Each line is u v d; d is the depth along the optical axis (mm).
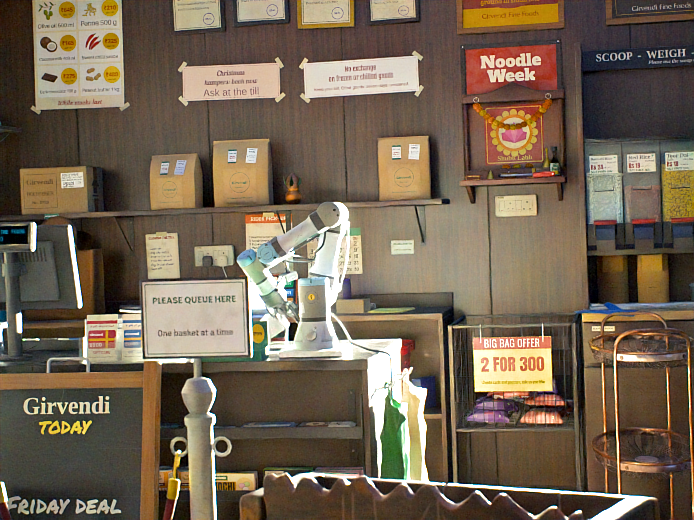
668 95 5797
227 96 6165
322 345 4055
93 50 6273
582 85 5696
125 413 3981
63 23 6294
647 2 5805
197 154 6044
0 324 4659
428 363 6027
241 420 4135
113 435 3978
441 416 5658
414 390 4404
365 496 2400
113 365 4050
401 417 3969
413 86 6010
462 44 5966
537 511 2488
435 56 5989
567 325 5397
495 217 5964
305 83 6098
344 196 6084
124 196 6272
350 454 4073
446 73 5983
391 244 6050
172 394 4172
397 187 5830
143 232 6261
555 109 5887
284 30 6109
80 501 3965
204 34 6178
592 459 5378
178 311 2769
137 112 6247
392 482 2630
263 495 2513
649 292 5663
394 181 5830
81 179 6044
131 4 6235
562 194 5889
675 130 5797
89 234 6292
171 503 2782
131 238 6266
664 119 5803
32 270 4355
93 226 6304
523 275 5950
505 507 2272
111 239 6290
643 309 5414
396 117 6030
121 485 3951
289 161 6125
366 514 2400
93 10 6266
